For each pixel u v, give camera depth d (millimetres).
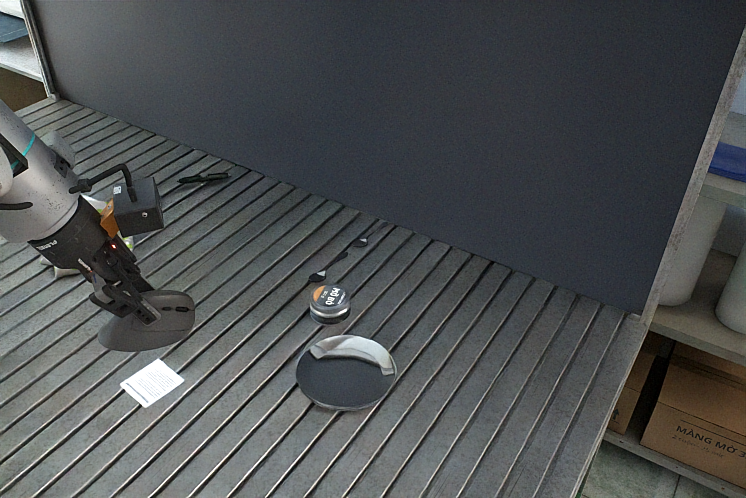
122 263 819
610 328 1341
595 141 1224
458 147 1390
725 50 1034
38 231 695
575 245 1362
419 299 1395
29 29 1949
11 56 2284
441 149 1415
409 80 1368
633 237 1283
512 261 1470
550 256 1409
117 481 1050
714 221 1565
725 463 1809
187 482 1052
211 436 1123
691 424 1795
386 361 1248
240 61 1592
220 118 1735
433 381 1239
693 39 1050
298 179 1698
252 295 1393
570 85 1194
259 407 1169
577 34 1141
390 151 1491
